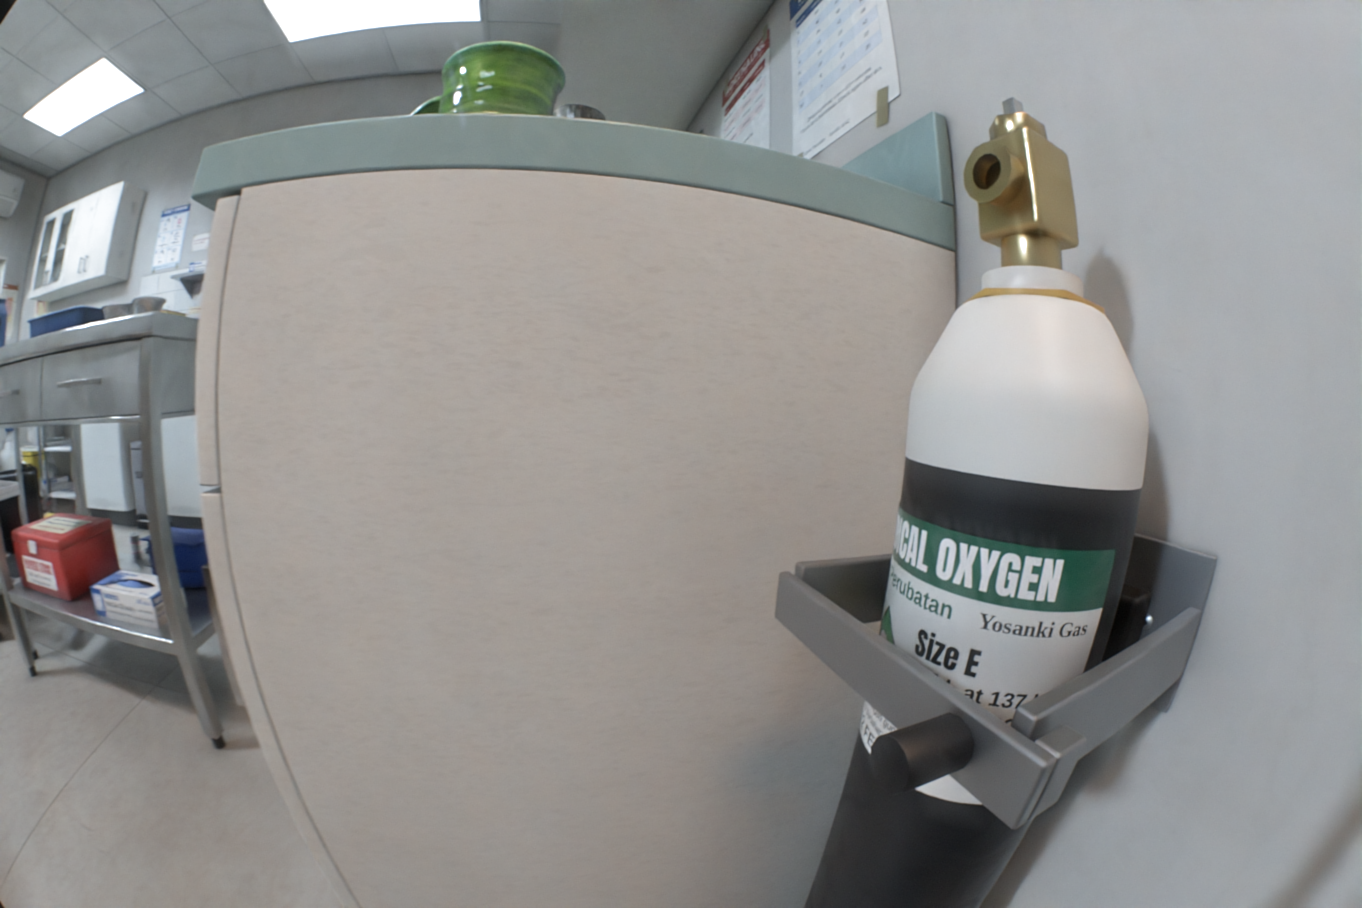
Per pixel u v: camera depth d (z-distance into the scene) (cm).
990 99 24.8
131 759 42.6
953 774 11.4
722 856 32.6
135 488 154.4
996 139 15.4
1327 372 8.0
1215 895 7.3
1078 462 12.7
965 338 15.9
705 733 30.1
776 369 27.9
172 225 178.1
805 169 26.7
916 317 30.2
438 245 21.9
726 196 25.7
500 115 21.5
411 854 25.4
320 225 19.8
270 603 21.4
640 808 29.7
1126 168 16.7
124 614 54.1
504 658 25.8
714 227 25.8
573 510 25.8
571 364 24.8
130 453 155.2
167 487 159.8
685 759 30.0
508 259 23.1
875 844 17.1
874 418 30.2
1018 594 13.7
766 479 28.6
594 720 27.8
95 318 47.2
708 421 27.2
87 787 27.6
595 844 29.2
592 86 80.6
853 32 38.1
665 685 28.7
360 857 24.3
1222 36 7.2
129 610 54.7
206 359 18.8
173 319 53.8
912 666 14.0
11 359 31.0
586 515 26.0
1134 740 16.3
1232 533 13.2
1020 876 20.3
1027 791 8.8
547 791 27.6
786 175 26.4
